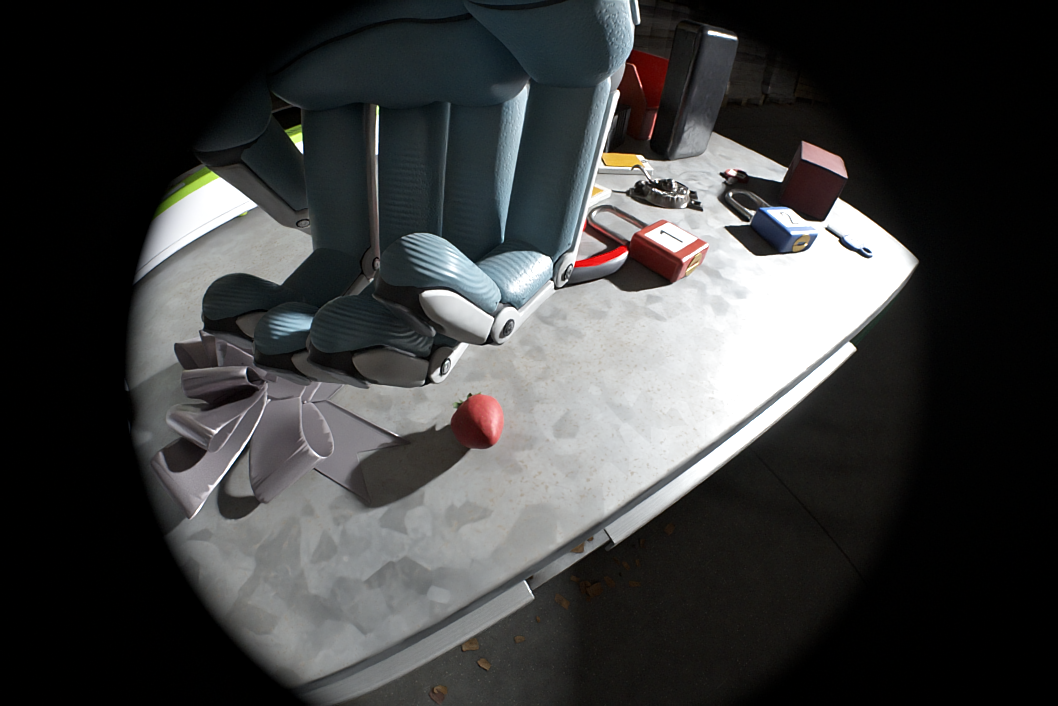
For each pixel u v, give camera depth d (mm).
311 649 108
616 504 148
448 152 70
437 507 144
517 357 195
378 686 171
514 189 64
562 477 154
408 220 80
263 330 53
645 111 391
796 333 217
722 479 978
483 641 725
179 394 170
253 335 60
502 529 140
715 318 221
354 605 119
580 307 222
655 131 372
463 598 124
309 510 139
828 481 974
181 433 125
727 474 988
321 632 112
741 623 749
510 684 675
